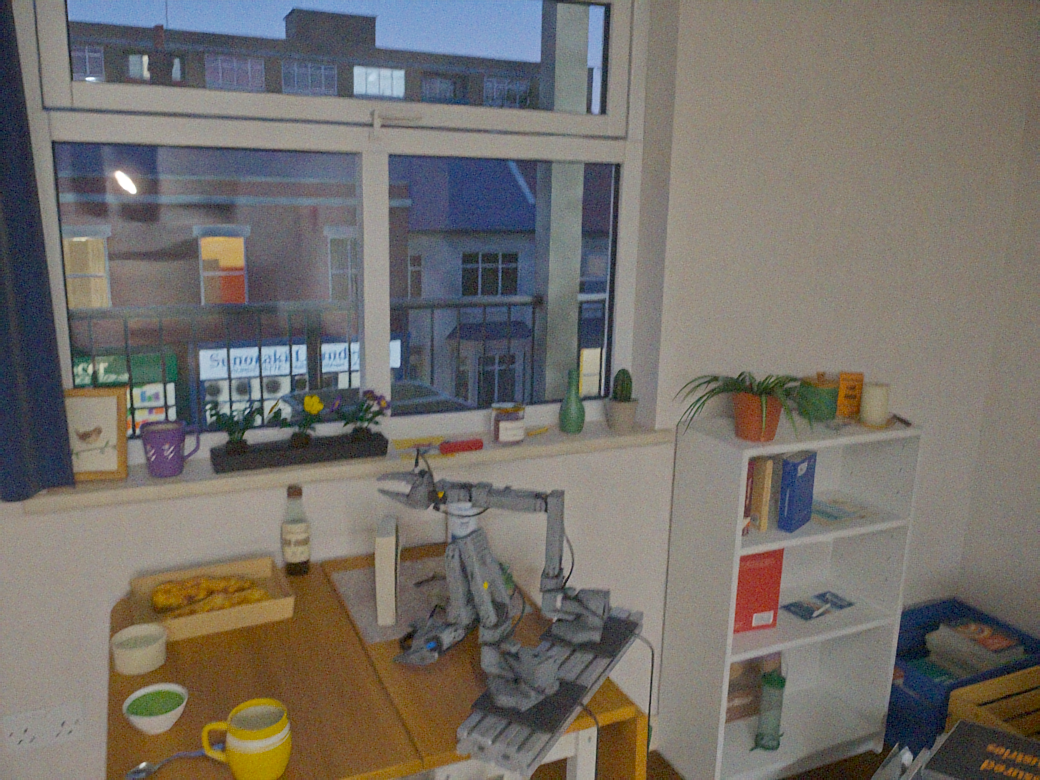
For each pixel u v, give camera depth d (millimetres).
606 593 1530
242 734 1161
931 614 2813
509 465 2091
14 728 1737
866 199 2377
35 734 1756
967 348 2675
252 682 1434
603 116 2150
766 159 2211
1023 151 2578
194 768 1218
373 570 1866
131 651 1431
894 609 2379
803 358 2405
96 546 1738
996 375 2714
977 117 2485
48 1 1624
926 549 2798
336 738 1293
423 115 1965
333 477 1877
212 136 1784
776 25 2138
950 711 2311
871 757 2449
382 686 1433
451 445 1979
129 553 1767
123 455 1755
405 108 1945
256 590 1683
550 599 1534
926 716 2384
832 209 2335
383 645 1561
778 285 2314
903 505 2327
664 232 2145
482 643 1338
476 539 1334
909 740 2443
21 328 1550
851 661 2542
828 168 2300
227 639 1568
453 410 2161
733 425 2237
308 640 1572
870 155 2350
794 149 2241
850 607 2423
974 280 2623
